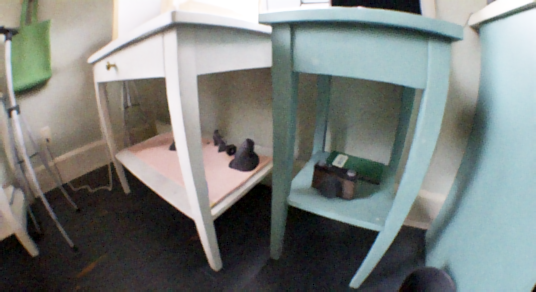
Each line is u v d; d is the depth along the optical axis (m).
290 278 0.545
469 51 0.368
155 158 0.845
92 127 1.148
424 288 0.283
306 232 0.744
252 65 0.537
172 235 0.725
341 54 0.329
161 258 0.605
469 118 0.437
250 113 1.026
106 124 0.810
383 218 0.404
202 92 1.180
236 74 0.999
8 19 0.362
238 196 0.620
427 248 0.496
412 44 0.245
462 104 0.447
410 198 0.313
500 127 0.220
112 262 0.531
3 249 0.261
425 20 0.197
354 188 0.487
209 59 0.407
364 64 0.310
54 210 0.695
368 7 0.458
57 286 0.316
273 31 0.381
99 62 0.636
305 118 0.864
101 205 0.833
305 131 0.883
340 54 0.330
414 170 0.298
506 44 0.152
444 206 0.492
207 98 1.170
